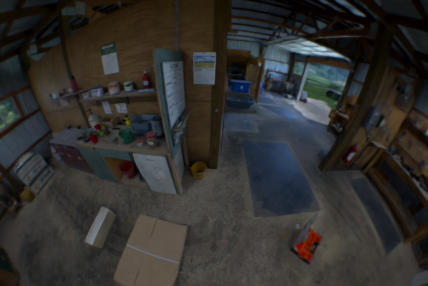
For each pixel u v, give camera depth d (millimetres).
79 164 1681
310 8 1969
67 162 1739
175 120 1174
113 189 1687
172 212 1532
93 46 974
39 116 1562
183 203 1656
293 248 1044
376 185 1600
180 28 960
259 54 6627
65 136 1541
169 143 1126
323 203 1554
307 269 850
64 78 1180
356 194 1558
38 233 653
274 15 3263
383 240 670
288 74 7016
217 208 1619
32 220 728
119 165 1697
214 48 1085
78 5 682
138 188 1777
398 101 756
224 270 982
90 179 1751
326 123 4244
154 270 859
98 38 922
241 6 3182
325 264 827
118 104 1513
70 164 1758
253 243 1223
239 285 839
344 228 1130
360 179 1831
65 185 1513
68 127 1731
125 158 1293
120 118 1665
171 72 920
